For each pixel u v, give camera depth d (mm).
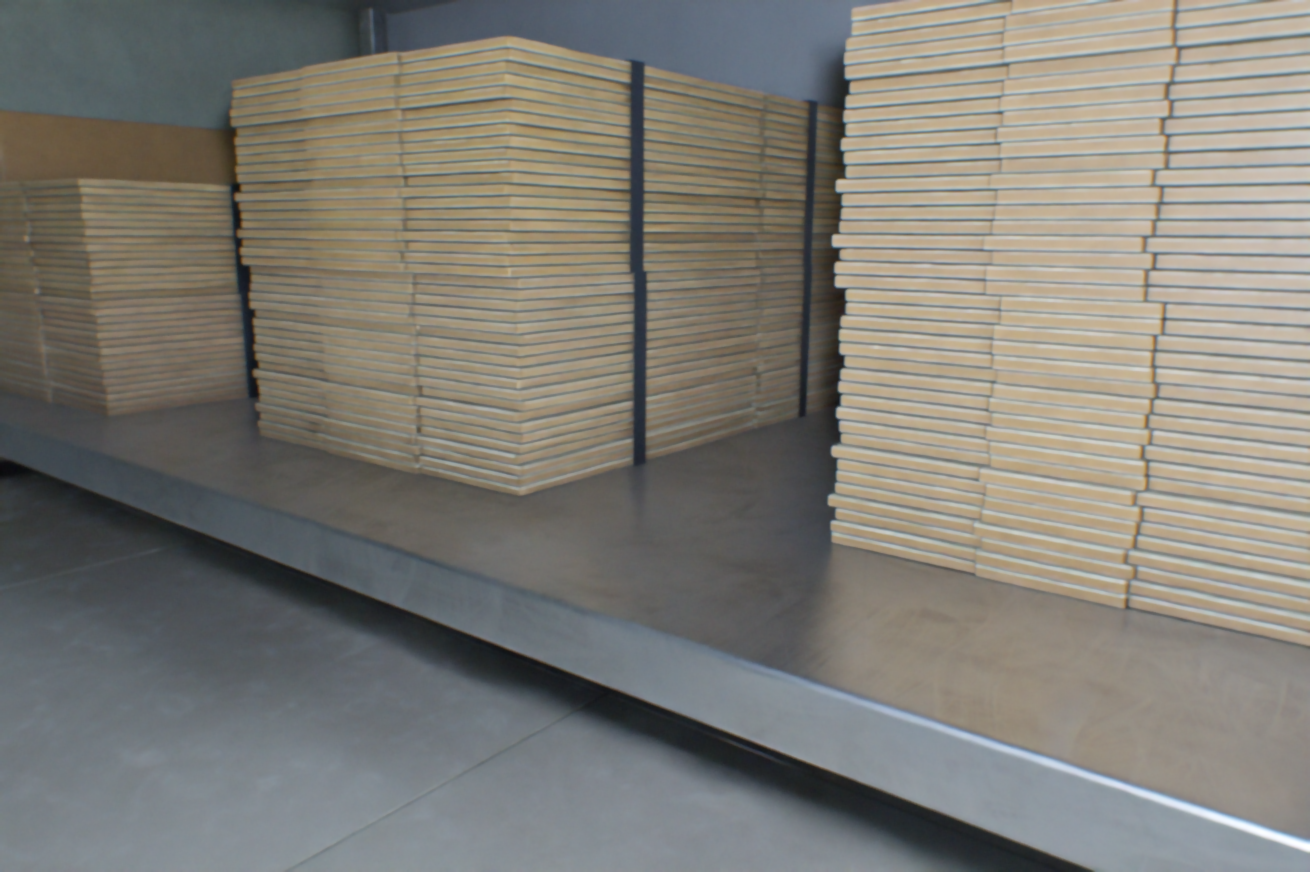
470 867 537
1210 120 343
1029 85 376
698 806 596
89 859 542
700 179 627
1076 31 362
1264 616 355
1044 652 343
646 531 478
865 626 364
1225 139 340
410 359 572
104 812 585
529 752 656
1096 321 374
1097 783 266
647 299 605
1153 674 326
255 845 555
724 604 385
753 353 708
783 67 1256
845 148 431
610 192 564
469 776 627
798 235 742
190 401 806
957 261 407
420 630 855
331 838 562
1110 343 372
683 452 649
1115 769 268
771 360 729
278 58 1611
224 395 829
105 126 1047
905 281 422
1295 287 334
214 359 823
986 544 413
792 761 648
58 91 1363
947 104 401
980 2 387
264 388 681
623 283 588
